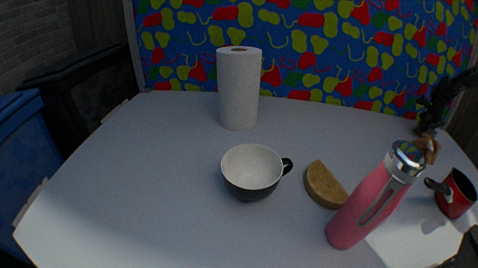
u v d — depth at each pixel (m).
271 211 0.337
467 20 0.269
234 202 0.353
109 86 0.793
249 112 0.515
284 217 0.326
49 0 0.572
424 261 0.197
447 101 0.380
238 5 0.533
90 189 0.344
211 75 0.722
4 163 0.258
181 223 0.310
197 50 0.659
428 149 0.410
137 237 0.275
